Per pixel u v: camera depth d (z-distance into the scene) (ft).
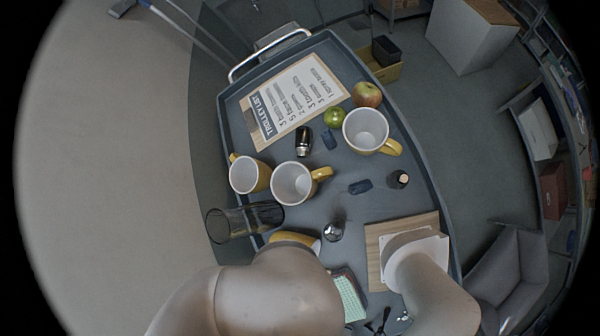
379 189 1.200
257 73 1.692
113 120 0.616
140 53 0.873
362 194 1.236
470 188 3.160
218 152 1.750
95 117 0.458
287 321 0.191
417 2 3.235
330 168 1.056
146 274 0.523
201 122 1.639
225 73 2.682
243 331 0.181
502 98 2.776
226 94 1.781
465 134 3.371
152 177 0.871
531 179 2.029
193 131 1.470
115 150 0.613
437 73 3.800
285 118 1.514
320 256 1.262
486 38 1.617
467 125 3.359
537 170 1.533
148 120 0.951
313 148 1.411
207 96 1.910
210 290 0.237
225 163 1.794
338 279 1.026
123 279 0.367
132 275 0.435
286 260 0.355
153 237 0.701
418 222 1.013
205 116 1.744
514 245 1.351
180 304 0.172
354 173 1.278
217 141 1.806
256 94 1.677
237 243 1.402
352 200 1.253
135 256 0.519
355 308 0.930
